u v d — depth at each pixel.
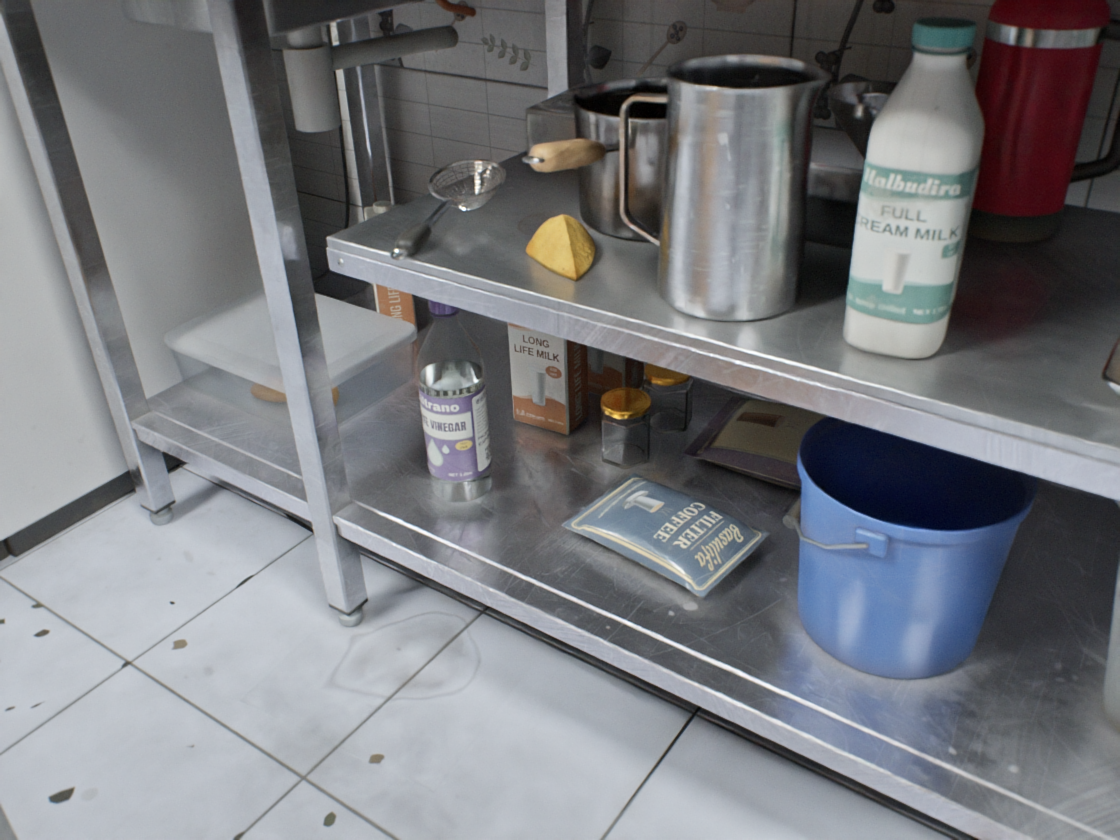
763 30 1.298
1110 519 1.201
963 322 0.863
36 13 1.307
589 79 1.482
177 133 1.526
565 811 1.107
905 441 1.068
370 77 1.657
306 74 1.356
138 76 1.448
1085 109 0.953
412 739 1.199
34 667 1.318
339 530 1.266
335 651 1.328
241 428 1.434
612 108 1.113
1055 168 0.968
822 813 1.096
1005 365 0.796
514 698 1.249
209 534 1.552
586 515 1.201
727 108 0.782
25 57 1.196
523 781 1.143
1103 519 1.202
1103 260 0.968
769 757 1.162
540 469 1.325
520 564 1.160
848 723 0.951
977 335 0.842
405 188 1.806
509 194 1.180
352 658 1.316
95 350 1.412
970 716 0.952
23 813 1.125
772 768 1.149
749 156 0.798
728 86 0.889
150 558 1.505
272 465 1.354
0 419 1.422
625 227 1.032
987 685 0.984
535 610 1.095
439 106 1.672
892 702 0.969
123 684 1.288
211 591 1.437
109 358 1.404
